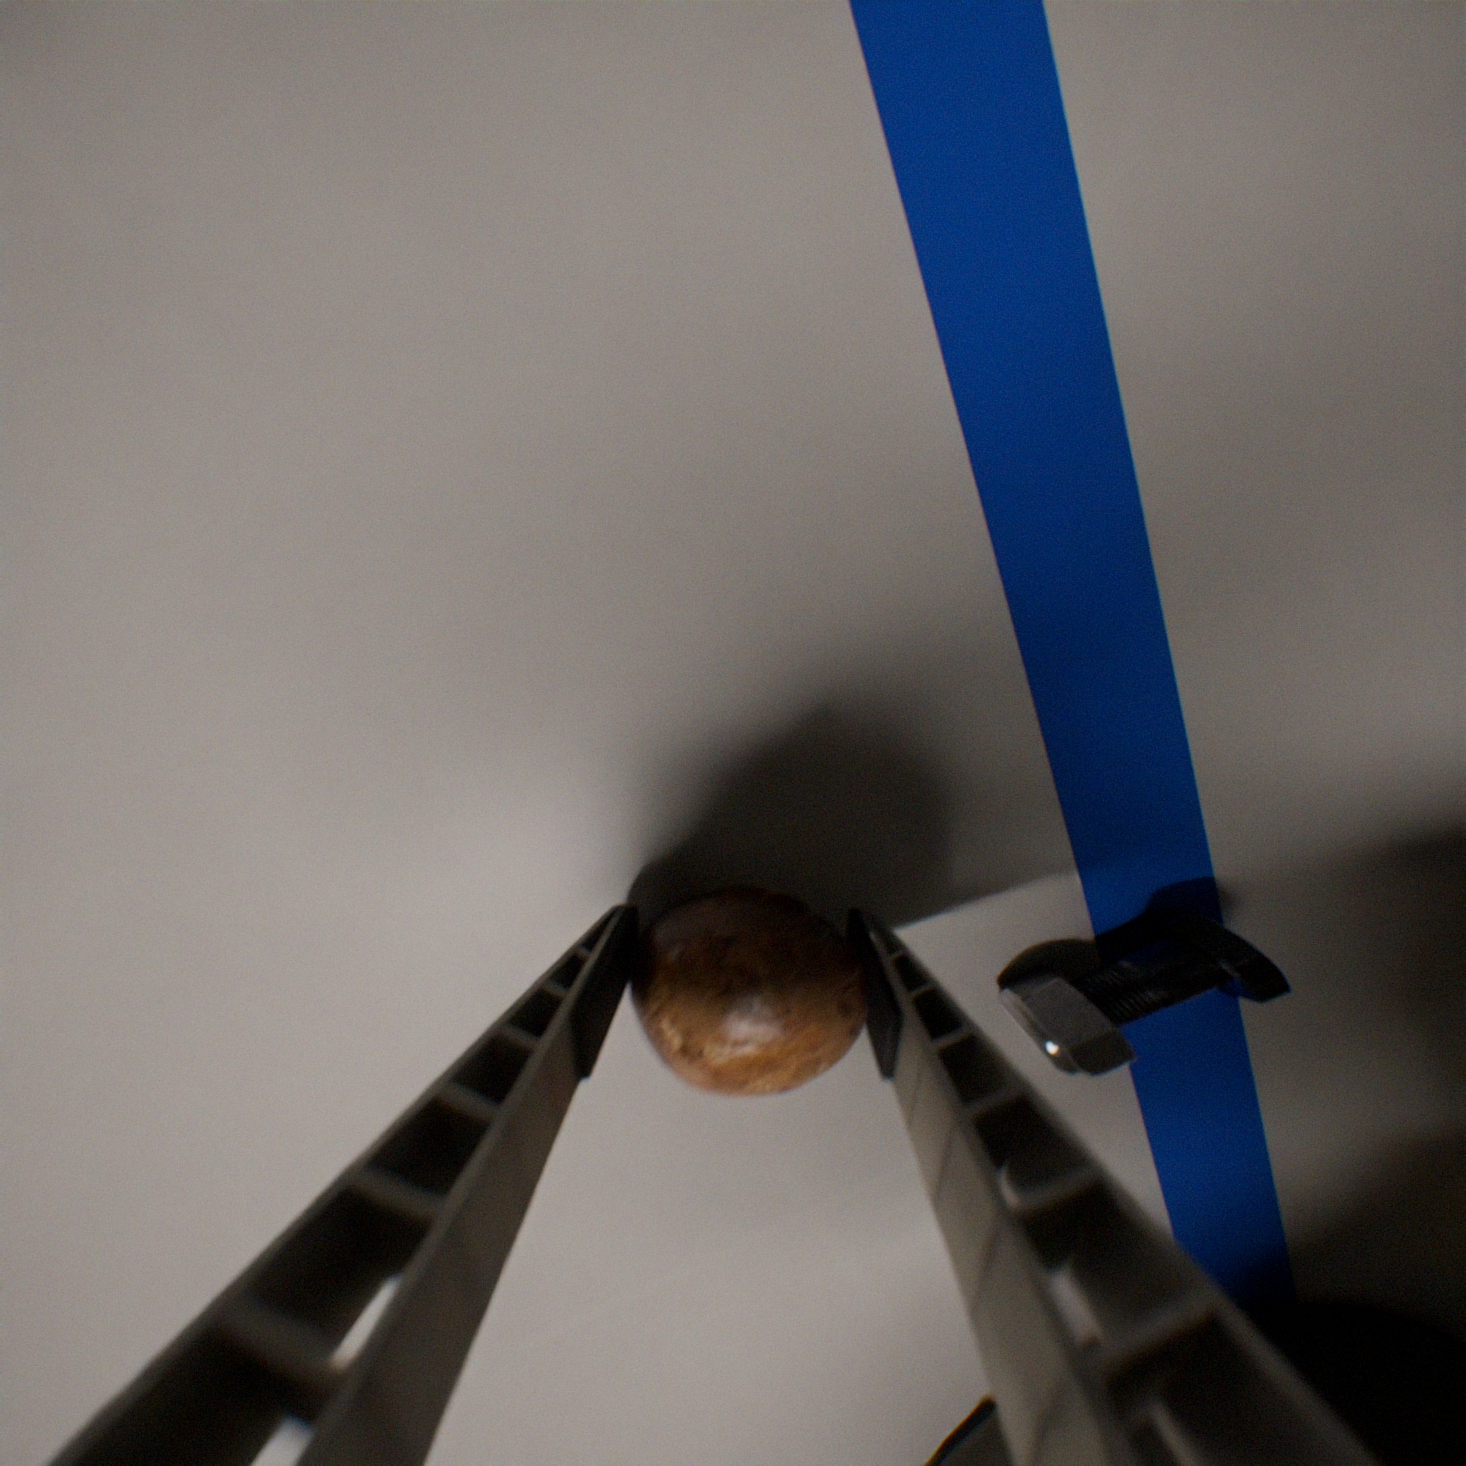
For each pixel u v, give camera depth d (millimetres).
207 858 95
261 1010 102
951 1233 52
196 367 80
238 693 89
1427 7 83
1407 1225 140
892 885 107
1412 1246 142
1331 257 89
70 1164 105
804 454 89
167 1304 114
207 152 74
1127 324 89
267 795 93
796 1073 75
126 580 85
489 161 77
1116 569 97
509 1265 119
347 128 75
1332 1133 131
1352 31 83
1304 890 115
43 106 72
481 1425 128
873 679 98
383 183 77
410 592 88
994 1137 56
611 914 95
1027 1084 56
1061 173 83
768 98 78
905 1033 68
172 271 77
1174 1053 121
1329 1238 139
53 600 84
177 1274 112
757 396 87
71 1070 101
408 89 75
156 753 90
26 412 79
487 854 99
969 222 84
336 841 96
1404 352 93
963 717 101
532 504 87
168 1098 104
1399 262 90
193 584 86
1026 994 102
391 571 87
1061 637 99
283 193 76
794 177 81
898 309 86
